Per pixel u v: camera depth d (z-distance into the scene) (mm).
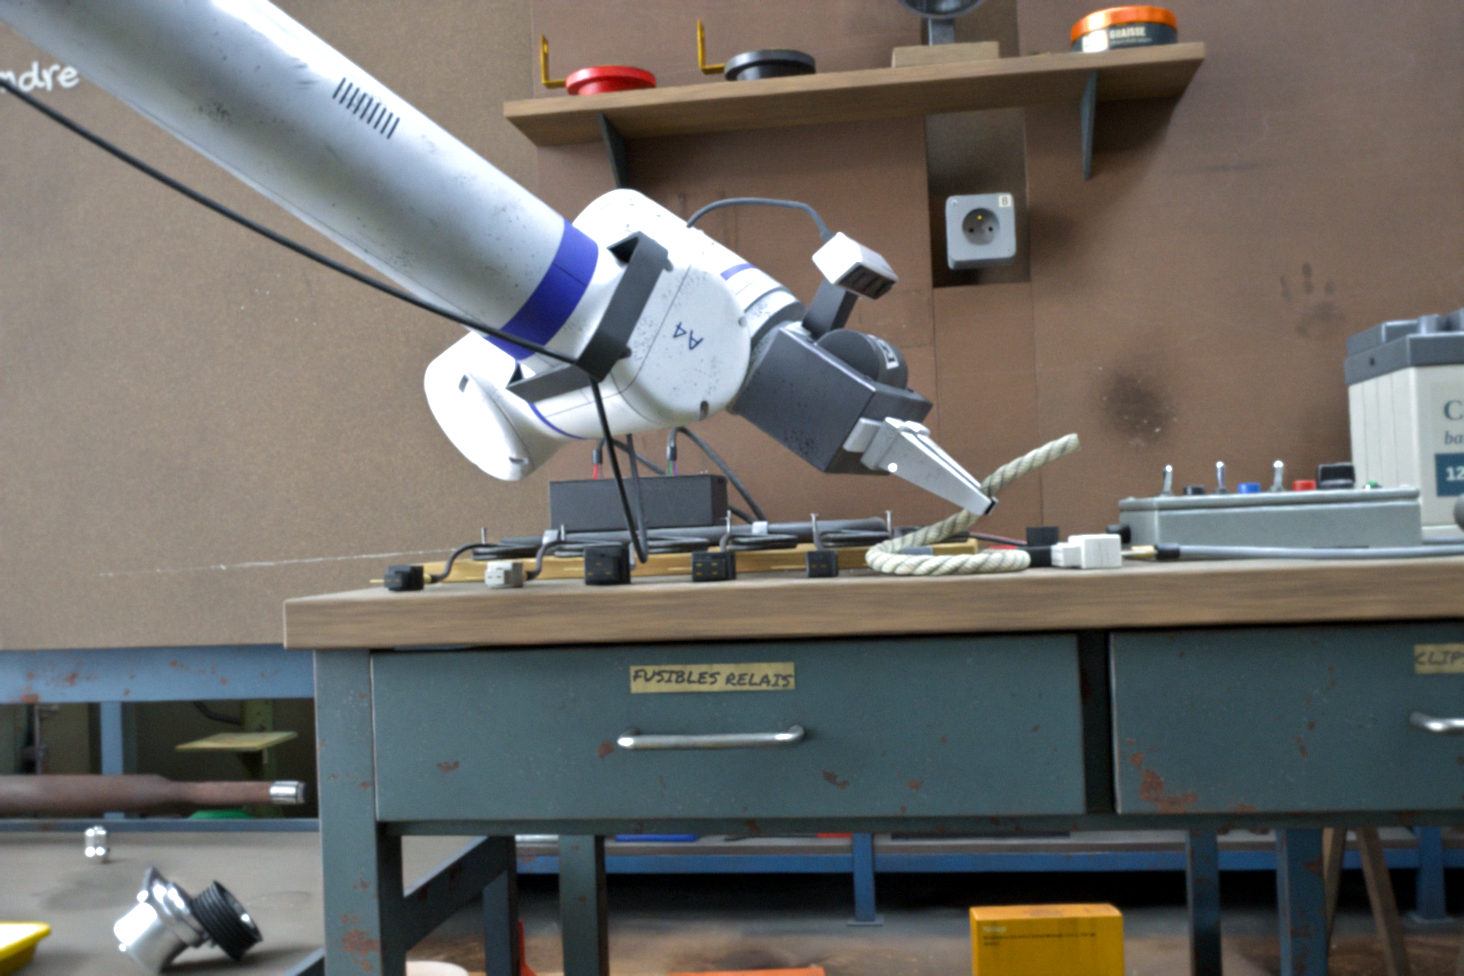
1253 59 1367
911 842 3094
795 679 820
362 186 719
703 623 816
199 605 1567
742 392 903
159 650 1636
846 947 2918
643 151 1457
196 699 1628
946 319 1407
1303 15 1361
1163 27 1285
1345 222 1351
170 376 1578
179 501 1573
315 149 704
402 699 855
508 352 803
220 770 4030
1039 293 1394
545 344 788
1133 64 1276
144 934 988
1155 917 3035
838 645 816
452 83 1534
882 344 929
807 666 819
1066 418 1387
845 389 874
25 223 1609
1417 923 2898
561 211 1469
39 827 1528
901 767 809
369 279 709
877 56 1422
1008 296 1398
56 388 1598
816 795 816
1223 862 2978
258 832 1488
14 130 1613
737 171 1442
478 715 848
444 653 852
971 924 1908
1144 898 3187
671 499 1223
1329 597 765
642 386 772
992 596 792
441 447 1528
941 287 1451
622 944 3003
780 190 1434
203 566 1567
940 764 806
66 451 1595
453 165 743
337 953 867
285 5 1566
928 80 1302
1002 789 801
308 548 1549
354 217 728
